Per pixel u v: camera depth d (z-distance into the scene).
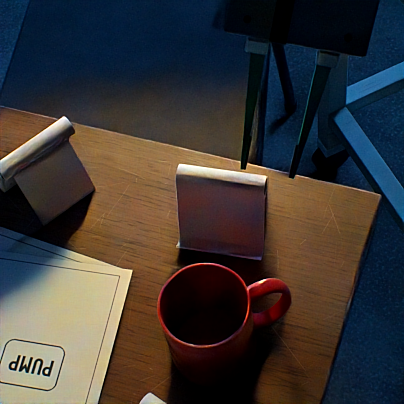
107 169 1.043
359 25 0.719
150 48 1.475
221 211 0.947
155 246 0.990
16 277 0.981
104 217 1.013
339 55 0.744
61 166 0.995
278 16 0.720
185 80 1.433
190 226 0.972
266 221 0.992
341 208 0.990
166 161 1.040
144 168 1.038
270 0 0.718
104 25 1.511
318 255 0.967
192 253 0.982
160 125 1.390
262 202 0.925
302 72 2.002
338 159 1.852
